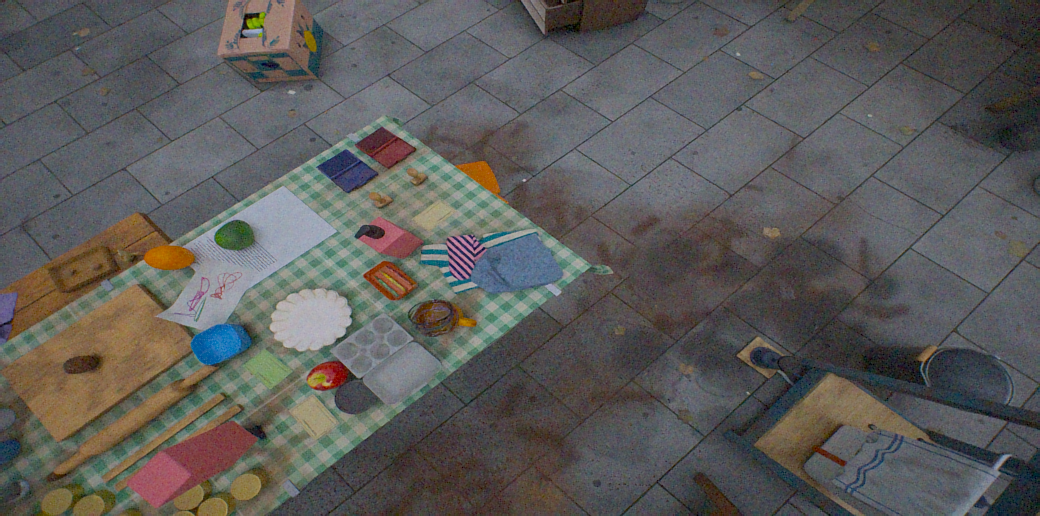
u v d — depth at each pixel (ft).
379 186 2.717
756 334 4.538
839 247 4.856
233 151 5.536
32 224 5.235
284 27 5.308
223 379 2.319
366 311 2.432
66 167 5.517
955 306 4.586
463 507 4.043
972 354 3.724
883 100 5.549
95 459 2.194
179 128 5.689
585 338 4.569
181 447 1.742
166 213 5.241
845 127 5.417
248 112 5.751
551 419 4.294
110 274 3.460
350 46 6.119
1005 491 2.161
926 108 5.488
